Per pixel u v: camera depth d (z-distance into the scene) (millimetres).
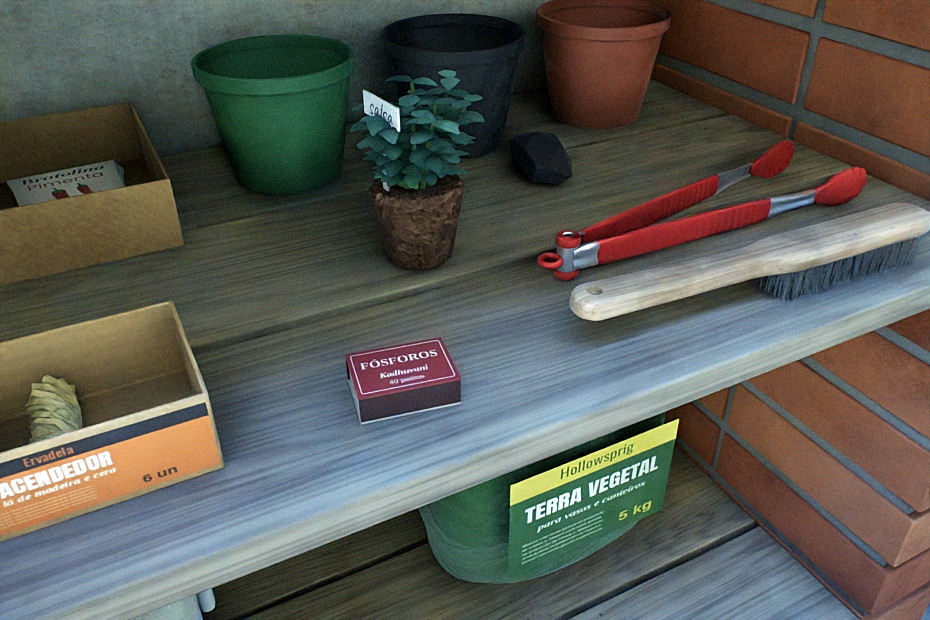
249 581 829
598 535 796
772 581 830
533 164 614
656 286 432
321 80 564
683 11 794
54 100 633
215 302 488
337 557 855
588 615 796
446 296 495
